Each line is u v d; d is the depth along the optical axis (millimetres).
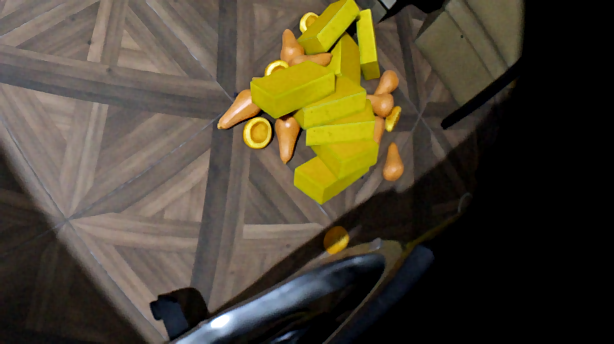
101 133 859
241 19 1040
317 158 760
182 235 718
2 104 892
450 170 711
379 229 661
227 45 993
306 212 725
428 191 691
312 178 696
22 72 942
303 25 992
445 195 667
